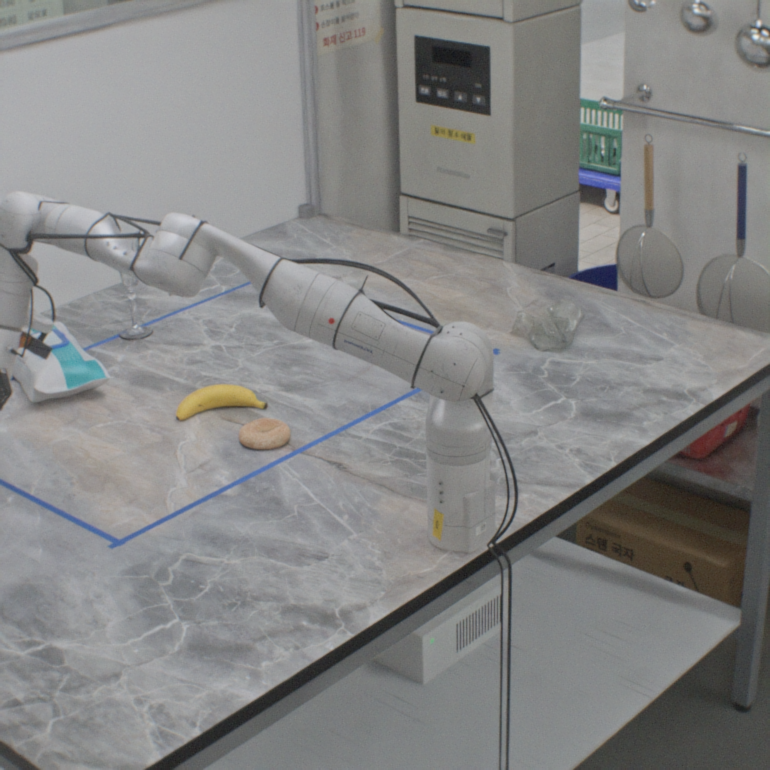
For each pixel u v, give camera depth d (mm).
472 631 3034
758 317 3308
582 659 3013
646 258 3445
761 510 2984
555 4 3944
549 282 3168
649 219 3447
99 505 2351
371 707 2892
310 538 2244
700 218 3508
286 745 2791
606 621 3134
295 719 2863
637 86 3496
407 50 4082
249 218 3485
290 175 3548
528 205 4089
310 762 2744
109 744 1806
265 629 2028
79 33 2978
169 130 3229
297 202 3591
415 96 4119
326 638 2005
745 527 3600
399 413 2620
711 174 3446
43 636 2022
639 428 2540
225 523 2291
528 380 2728
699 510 3683
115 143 3126
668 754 3082
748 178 3384
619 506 3715
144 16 3090
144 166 3204
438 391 2083
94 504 2354
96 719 1852
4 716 1859
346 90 4056
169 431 2581
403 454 2480
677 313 2996
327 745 2788
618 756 3083
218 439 2549
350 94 4072
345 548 2215
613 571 3311
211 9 3223
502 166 4004
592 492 2391
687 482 3801
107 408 2671
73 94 3009
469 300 3088
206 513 2320
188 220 2109
